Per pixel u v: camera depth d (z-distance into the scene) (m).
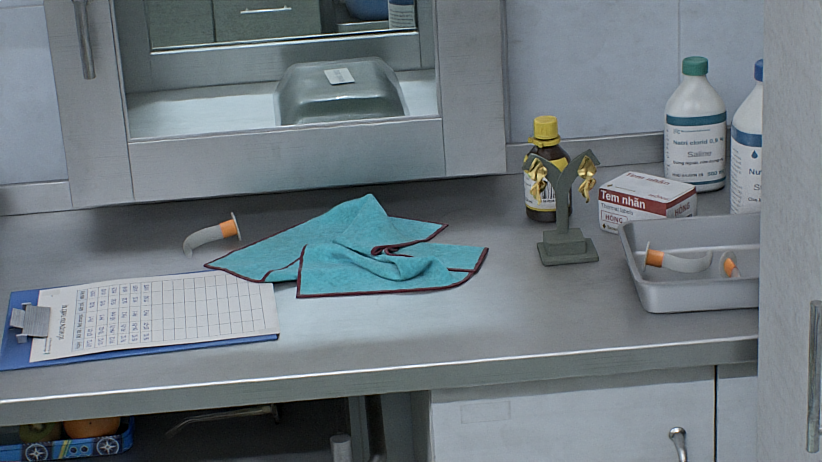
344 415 2.222
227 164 2.359
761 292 1.910
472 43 2.317
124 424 2.235
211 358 2.034
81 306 2.184
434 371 1.988
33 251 2.375
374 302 2.150
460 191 2.483
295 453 2.138
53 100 2.464
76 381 2.000
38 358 2.054
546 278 2.184
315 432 2.184
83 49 2.242
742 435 2.080
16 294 2.235
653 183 2.294
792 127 1.726
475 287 2.173
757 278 2.037
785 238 1.788
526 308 2.106
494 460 2.071
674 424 2.069
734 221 2.219
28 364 2.043
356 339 2.056
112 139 2.335
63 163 2.500
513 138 2.530
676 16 2.477
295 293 2.190
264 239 2.355
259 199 2.504
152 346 2.067
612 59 2.495
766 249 1.872
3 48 2.432
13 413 1.974
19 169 2.499
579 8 2.463
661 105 2.525
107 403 1.977
